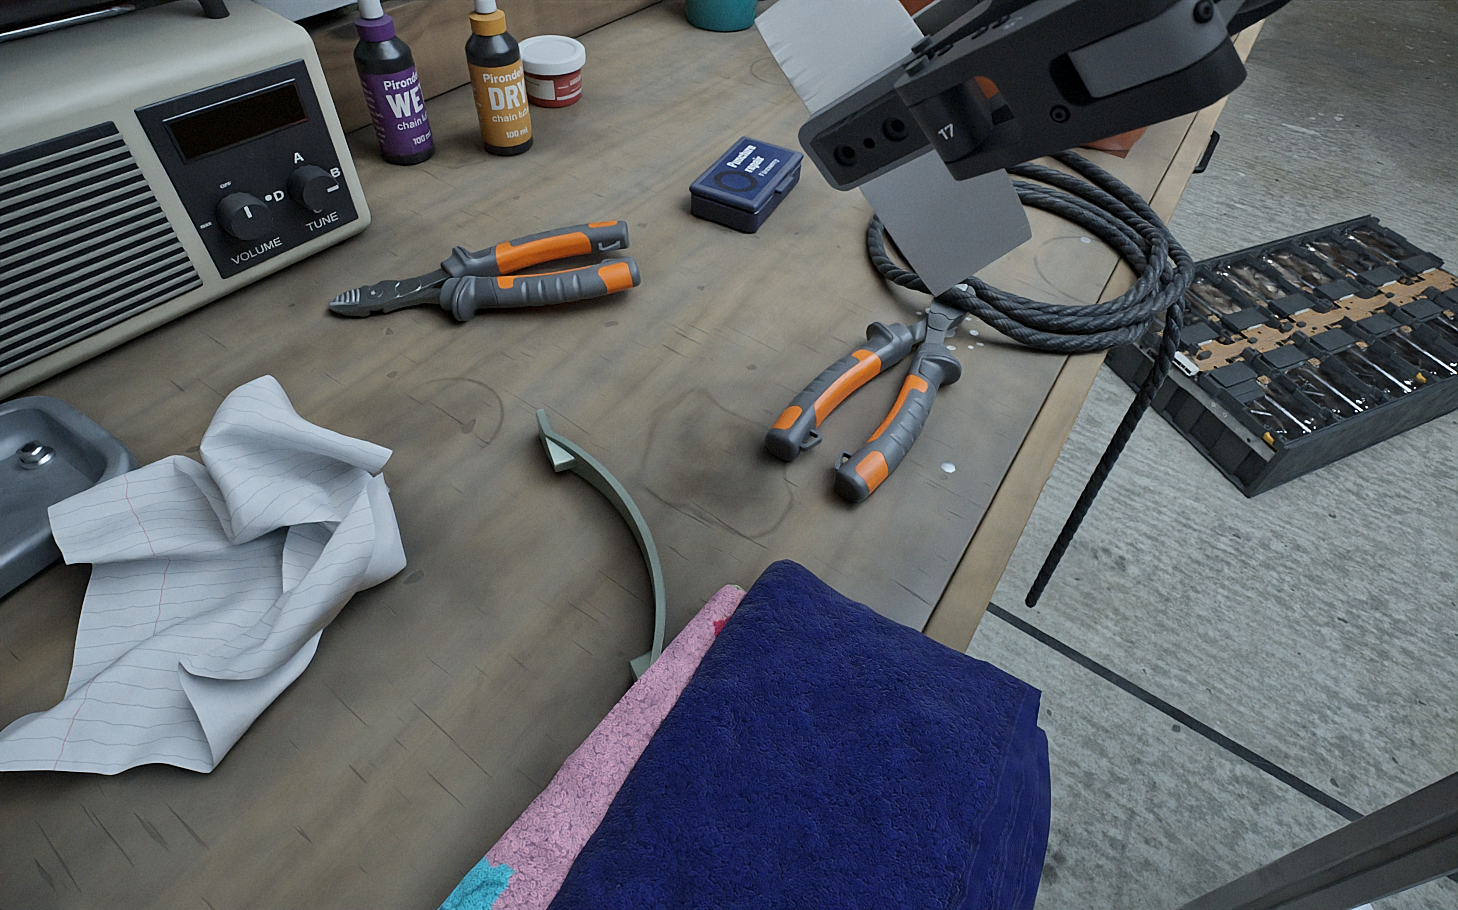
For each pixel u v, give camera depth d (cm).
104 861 27.0
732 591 33.2
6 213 36.9
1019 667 126.2
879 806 26.8
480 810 28.7
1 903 26.0
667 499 39.3
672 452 41.6
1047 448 43.3
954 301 48.7
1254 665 128.7
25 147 36.4
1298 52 334.2
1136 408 56.3
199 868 27.0
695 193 56.6
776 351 47.8
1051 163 67.2
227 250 46.0
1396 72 323.8
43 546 33.7
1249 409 153.4
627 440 42.0
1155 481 156.2
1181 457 161.3
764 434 42.8
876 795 27.0
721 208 56.3
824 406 42.5
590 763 27.4
